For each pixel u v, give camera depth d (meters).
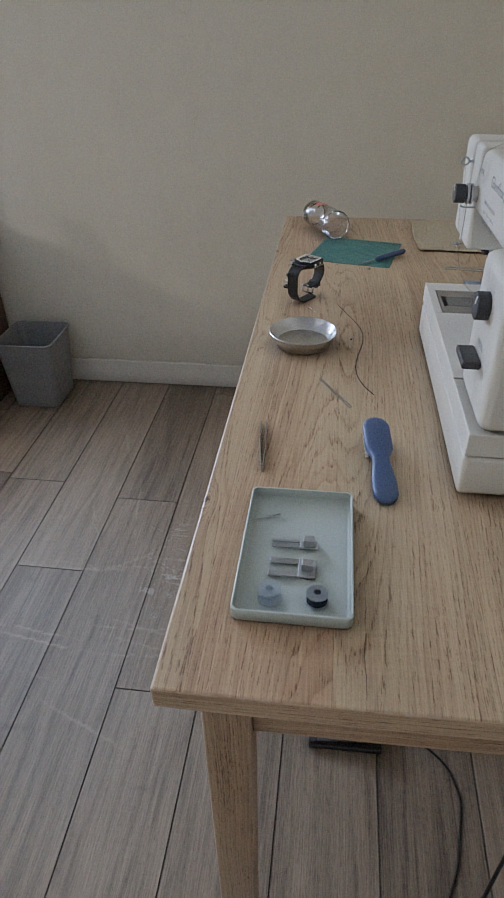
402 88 1.718
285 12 1.648
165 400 2.257
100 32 1.725
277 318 1.005
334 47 1.681
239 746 0.535
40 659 1.357
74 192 1.995
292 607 0.517
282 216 1.962
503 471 0.609
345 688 0.457
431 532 0.593
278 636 0.496
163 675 0.467
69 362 2.267
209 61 1.737
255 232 2.001
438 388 0.761
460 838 1.046
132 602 1.488
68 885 0.995
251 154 1.867
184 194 1.959
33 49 1.768
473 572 0.550
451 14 1.605
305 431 0.736
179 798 1.111
